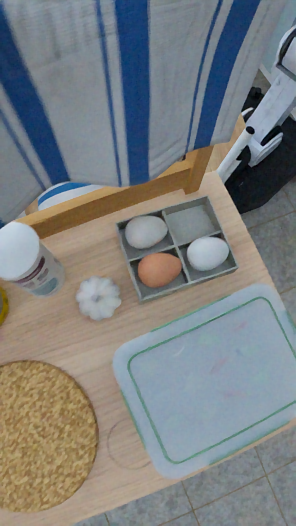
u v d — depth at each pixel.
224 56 0.159
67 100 0.156
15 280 0.296
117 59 0.129
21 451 0.333
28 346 0.376
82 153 0.197
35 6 0.098
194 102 0.188
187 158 0.373
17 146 0.175
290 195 1.471
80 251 0.410
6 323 0.383
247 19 0.136
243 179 1.295
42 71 0.131
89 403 0.352
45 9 0.100
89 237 0.415
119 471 0.339
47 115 0.164
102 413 0.357
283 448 1.165
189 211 0.424
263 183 1.292
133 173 0.214
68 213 0.362
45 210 0.354
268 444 1.170
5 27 0.102
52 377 0.357
